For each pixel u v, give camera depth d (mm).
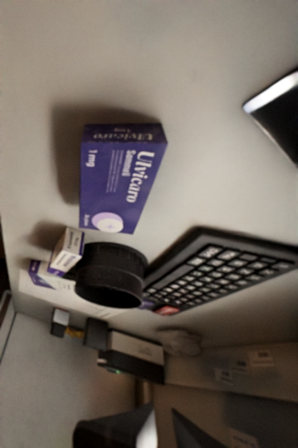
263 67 106
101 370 860
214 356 515
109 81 139
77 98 154
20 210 297
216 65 113
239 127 133
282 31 94
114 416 98
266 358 393
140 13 107
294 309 274
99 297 335
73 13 116
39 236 338
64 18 119
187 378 581
